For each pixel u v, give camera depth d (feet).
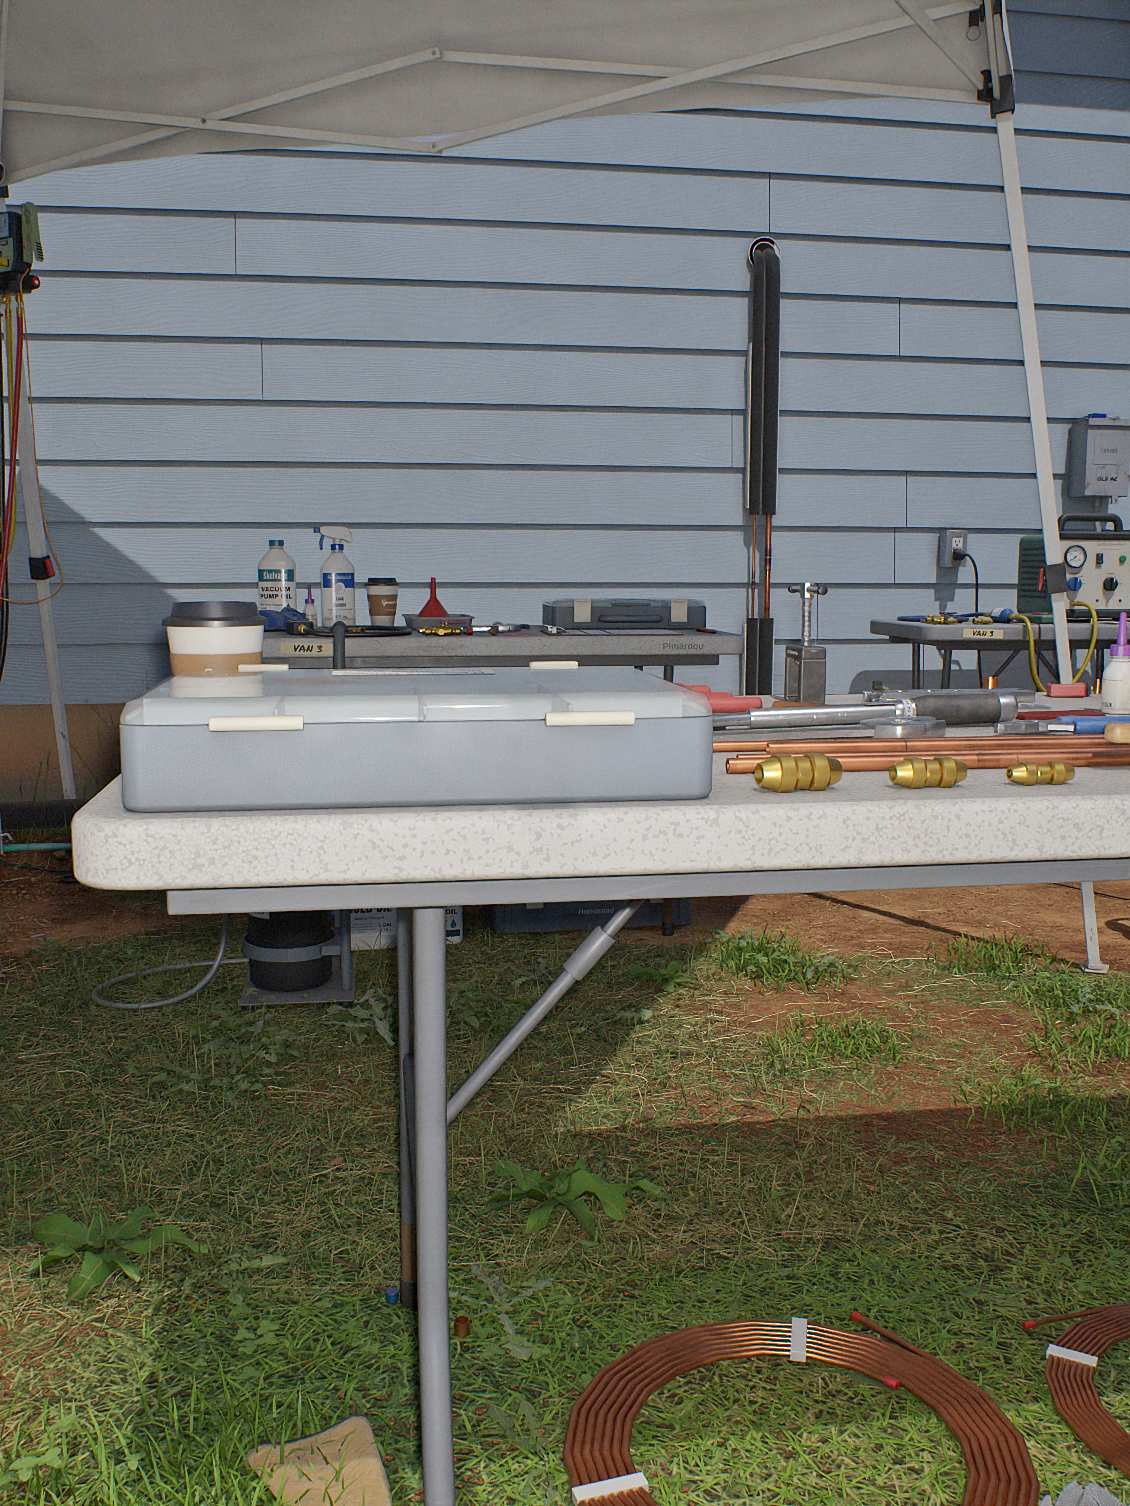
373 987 9.381
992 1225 5.975
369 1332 5.130
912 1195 6.270
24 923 10.897
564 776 2.951
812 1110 7.240
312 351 12.721
